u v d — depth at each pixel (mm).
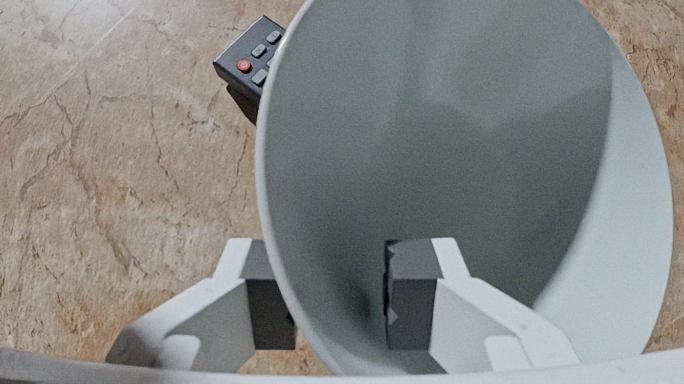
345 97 107
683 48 328
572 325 114
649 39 329
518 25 121
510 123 134
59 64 313
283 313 85
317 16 87
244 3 327
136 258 273
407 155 126
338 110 105
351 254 105
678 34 332
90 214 281
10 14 329
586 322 113
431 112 129
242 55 287
